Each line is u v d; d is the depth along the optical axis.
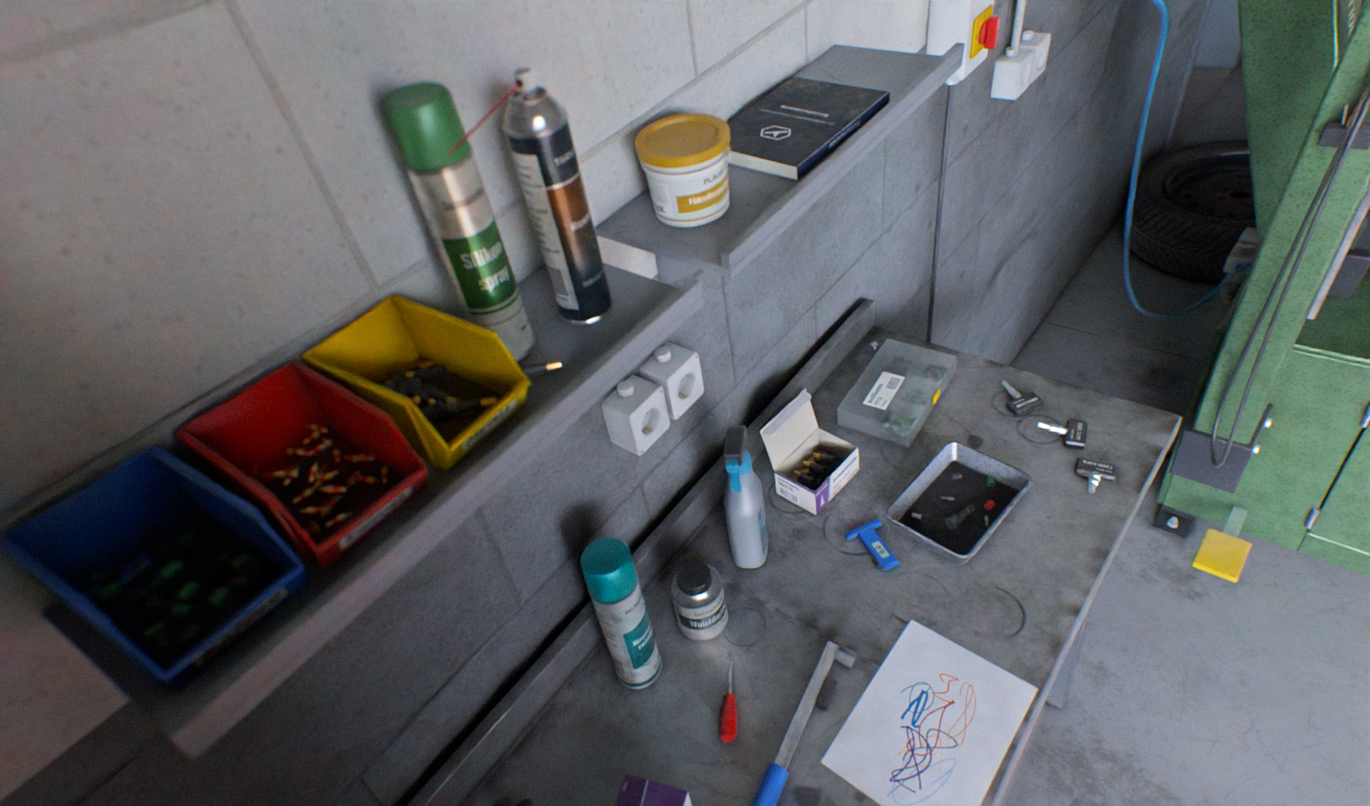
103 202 0.615
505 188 0.878
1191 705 1.942
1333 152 1.495
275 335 0.735
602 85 0.942
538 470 1.062
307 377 0.730
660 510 1.331
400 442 0.679
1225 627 2.064
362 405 0.684
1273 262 1.640
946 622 1.183
